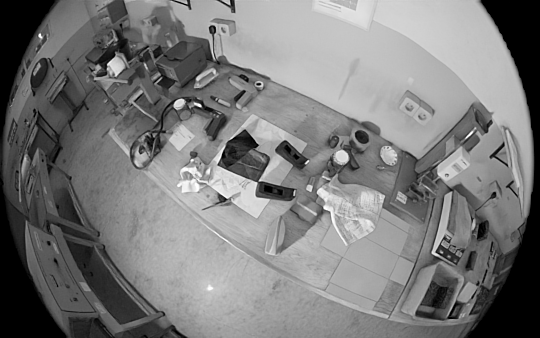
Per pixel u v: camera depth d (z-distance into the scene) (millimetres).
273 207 776
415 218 718
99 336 356
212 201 785
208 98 1021
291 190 760
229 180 822
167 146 895
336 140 843
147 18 1012
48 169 1626
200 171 804
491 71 212
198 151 882
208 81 1034
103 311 559
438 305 435
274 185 773
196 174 824
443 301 423
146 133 796
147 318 919
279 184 815
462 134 472
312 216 743
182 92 1050
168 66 928
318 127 937
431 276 485
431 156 678
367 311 567
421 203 722
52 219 750
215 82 1076
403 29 437
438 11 263
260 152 849
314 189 806
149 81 868
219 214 762
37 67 689
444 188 787
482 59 227
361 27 540
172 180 821
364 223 733
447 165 514
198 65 1066
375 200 767
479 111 351
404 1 338
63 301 248
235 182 818
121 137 910
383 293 596
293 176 831
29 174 677
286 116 963
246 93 981
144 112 968
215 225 743
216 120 902
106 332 414
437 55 410
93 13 1242
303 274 661
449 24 266
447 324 368
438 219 716
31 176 717
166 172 837
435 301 483
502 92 199
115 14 951
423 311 500
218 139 908
